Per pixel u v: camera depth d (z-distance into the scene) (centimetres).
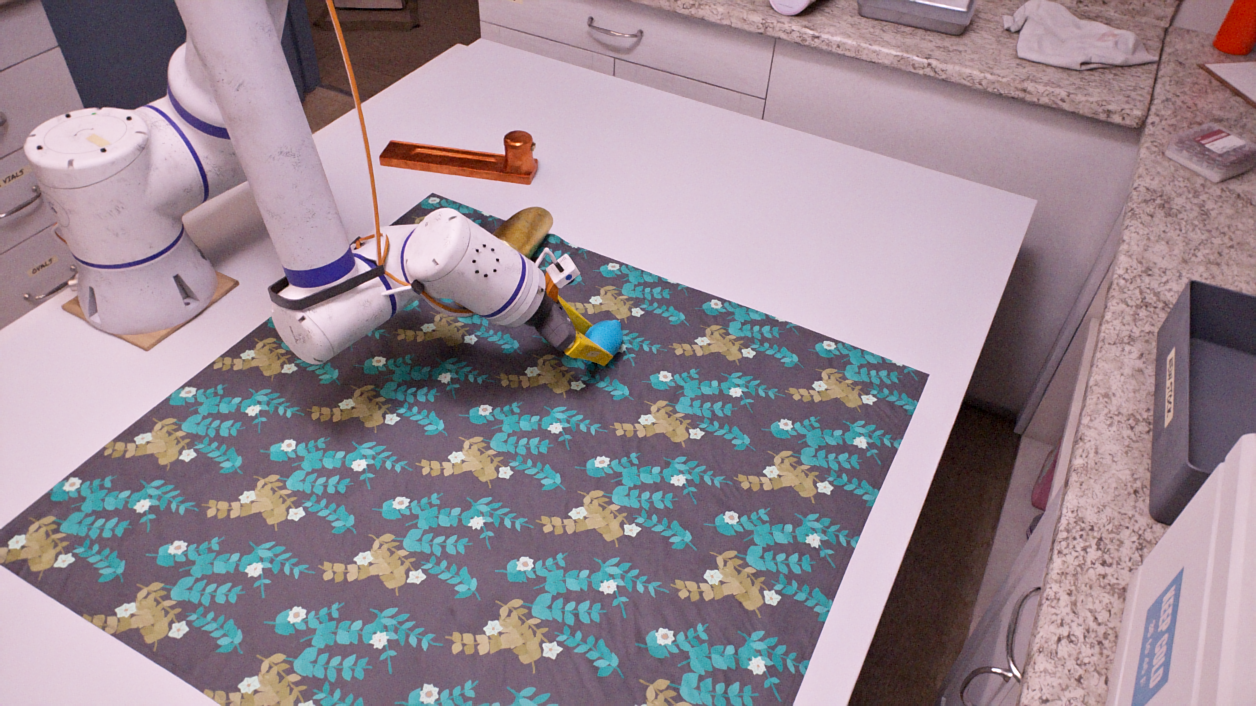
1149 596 82.7
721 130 190.5
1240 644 61.3
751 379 137.3
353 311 115.1
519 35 222.3
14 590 107.4
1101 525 96.8
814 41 184.3
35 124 204.1
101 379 132.5
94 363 134.8
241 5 93.2
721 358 140.4
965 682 115.2
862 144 196.9
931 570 200.0
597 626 106.7
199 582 109.0
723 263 157.8
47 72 202.4
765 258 159.3
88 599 106.8
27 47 196.6
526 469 123.3
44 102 204.2
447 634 105.3
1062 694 82.8
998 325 208.0
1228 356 116.4
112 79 263.6
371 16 392.5
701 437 128.6
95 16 252.4
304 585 109.2
